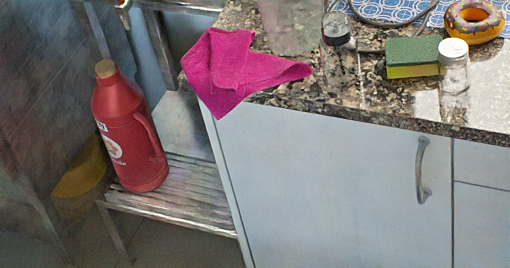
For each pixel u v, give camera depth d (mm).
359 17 1555
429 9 1528
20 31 2025
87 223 2568
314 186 1663
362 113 1412
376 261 1757
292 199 1719
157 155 2083
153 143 2055
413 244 1670
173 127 2392
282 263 1897
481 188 1486
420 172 1456
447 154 1461
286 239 1825
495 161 1427
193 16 2338
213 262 2397
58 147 2244
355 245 1746
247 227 1850
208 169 2257
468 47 1466
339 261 1807
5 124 2032
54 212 2294
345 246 1761
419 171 1453
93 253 2485
